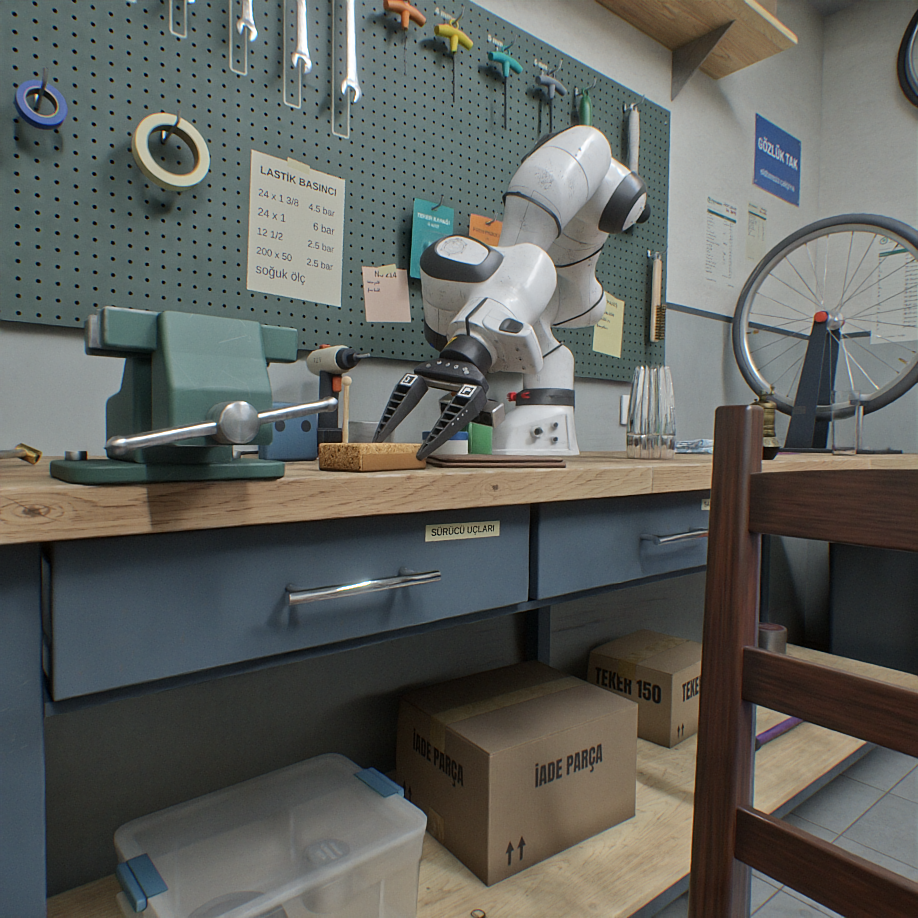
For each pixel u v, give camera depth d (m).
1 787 0.500
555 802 1.133
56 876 1.057
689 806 1.295
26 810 0.511
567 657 1.819
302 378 1.293
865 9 2.548
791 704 0.568
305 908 1.005
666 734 1.535
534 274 0.860
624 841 1.181
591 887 1.059
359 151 1.327
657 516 1.002
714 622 0.623
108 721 1.097
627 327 1.894
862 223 1.905
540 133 1.646
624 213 1.092
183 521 0.531
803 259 2.627
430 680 1.521
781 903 1.310
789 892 1.342
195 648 0.574
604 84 1.792
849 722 0.532
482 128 1.527
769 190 2.424
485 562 0.784
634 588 2.001
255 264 1.200
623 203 1.083
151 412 0.525
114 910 0.996
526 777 1.093
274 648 0.620
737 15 1.842
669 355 2.071
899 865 1.432
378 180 1.357
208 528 0.547
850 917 0.514
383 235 1.370
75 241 1.021
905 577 2.132
